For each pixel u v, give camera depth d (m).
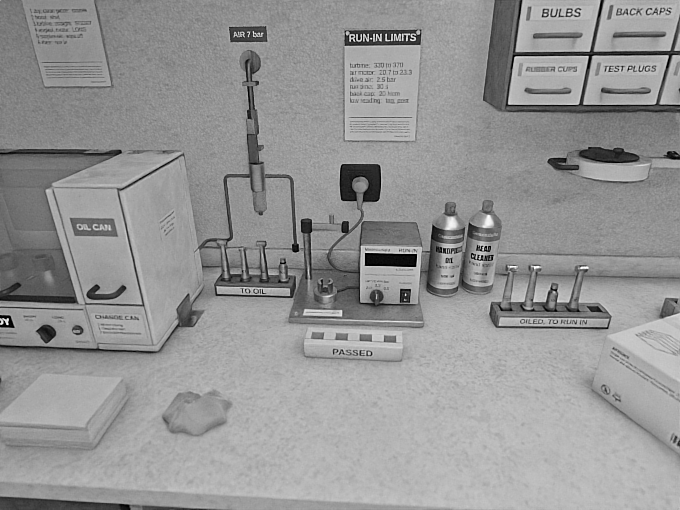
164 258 0.802
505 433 0.627
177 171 0.847
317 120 0.957
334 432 0.631
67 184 0.666
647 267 1.025
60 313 0.766
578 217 1.005
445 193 1.004
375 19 0.869
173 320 0.844
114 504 0.667
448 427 0.637
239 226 1.073
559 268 1.042
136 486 0.556
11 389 0.716
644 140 0.927
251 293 0.968
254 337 0.838
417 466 0.579
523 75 0.753
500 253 1.044
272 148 0.989
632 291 0.980
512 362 0.766
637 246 1.024
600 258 1.024
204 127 0.980
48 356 0.792
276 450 0.604
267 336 0.840
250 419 0.654
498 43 0.806
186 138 0.993
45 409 0.614
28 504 0.675
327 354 0.776
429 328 0.859
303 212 1.047
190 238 0.915
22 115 0.998
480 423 0.643
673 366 0.599
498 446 0.606
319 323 0.875
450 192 1.002
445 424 0.642
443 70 0.899
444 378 0.731
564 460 0.585
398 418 0.653
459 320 0.883
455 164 0.975
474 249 0.937
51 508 0.676
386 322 0.863
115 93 0.963
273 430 0.635
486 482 0.557
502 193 0.995
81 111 0.985
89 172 0.725
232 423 0.648
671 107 0.760
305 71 0.918
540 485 0.552
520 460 0.586
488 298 0.958
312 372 0.747
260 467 0.580
